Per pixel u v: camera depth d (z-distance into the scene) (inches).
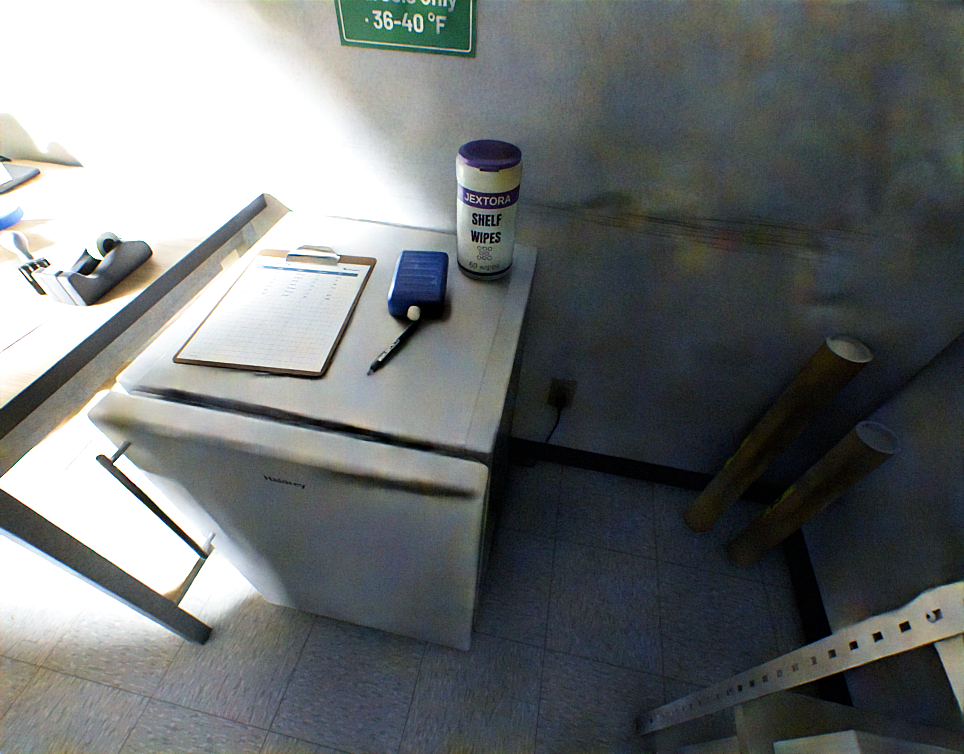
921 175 29.57
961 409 35.59
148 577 40.87
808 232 33.56
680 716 33.94
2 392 23.73
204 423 23.51
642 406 50.46
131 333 31.43
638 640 47.29
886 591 39.43
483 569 41.34
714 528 56.07
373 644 46.18
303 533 29.68
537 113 31.54
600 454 58.24
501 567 51.91
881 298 36.04
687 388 47.16
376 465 22.16
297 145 36.77
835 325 38.55
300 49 31.67
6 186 38.19
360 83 32.46
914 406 39.95
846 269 34.95
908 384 41.00
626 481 60.17
